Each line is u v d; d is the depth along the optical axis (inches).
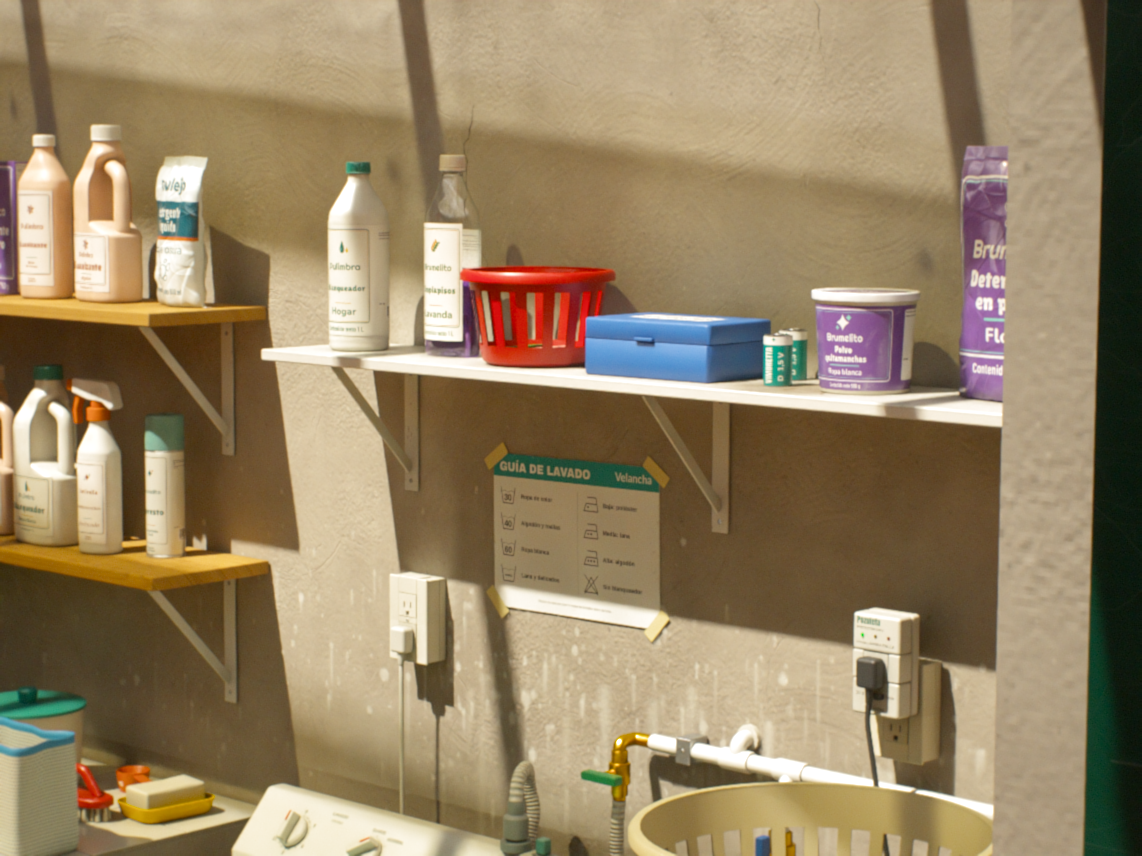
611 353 120.97
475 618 138.24
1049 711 39.51
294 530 147.86
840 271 119.66
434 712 141.03
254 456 149.81
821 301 113.02
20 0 161.95
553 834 135.46
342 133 142.39
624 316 122.51
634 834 99.76
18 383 165.28
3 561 152.92
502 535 136.11
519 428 134.78
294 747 149.40
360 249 134.14
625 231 128.63
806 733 123.22
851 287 119.29
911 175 116.52
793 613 123.15
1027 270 39.16
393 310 140.69
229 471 151.51
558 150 131.35
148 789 148.36
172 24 151.84
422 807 142.30
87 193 149.73
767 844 121.37
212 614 153.59
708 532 126.38
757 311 123.22
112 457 150.61
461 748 139.77
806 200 120.72
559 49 130.69
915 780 118.99
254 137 147.46
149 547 150.21
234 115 148.54
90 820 148.00
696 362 117.77
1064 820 39.48
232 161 148.99
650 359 119.49
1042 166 38.83
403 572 141.80
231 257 149.80
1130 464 36.05
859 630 116.41
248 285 148.92
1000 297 108.39
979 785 116.57
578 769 133.86
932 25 115.12
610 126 128.76
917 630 115.92
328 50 142.65
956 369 115.65
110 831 145.99
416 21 137.68
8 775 138.28
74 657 163.55
